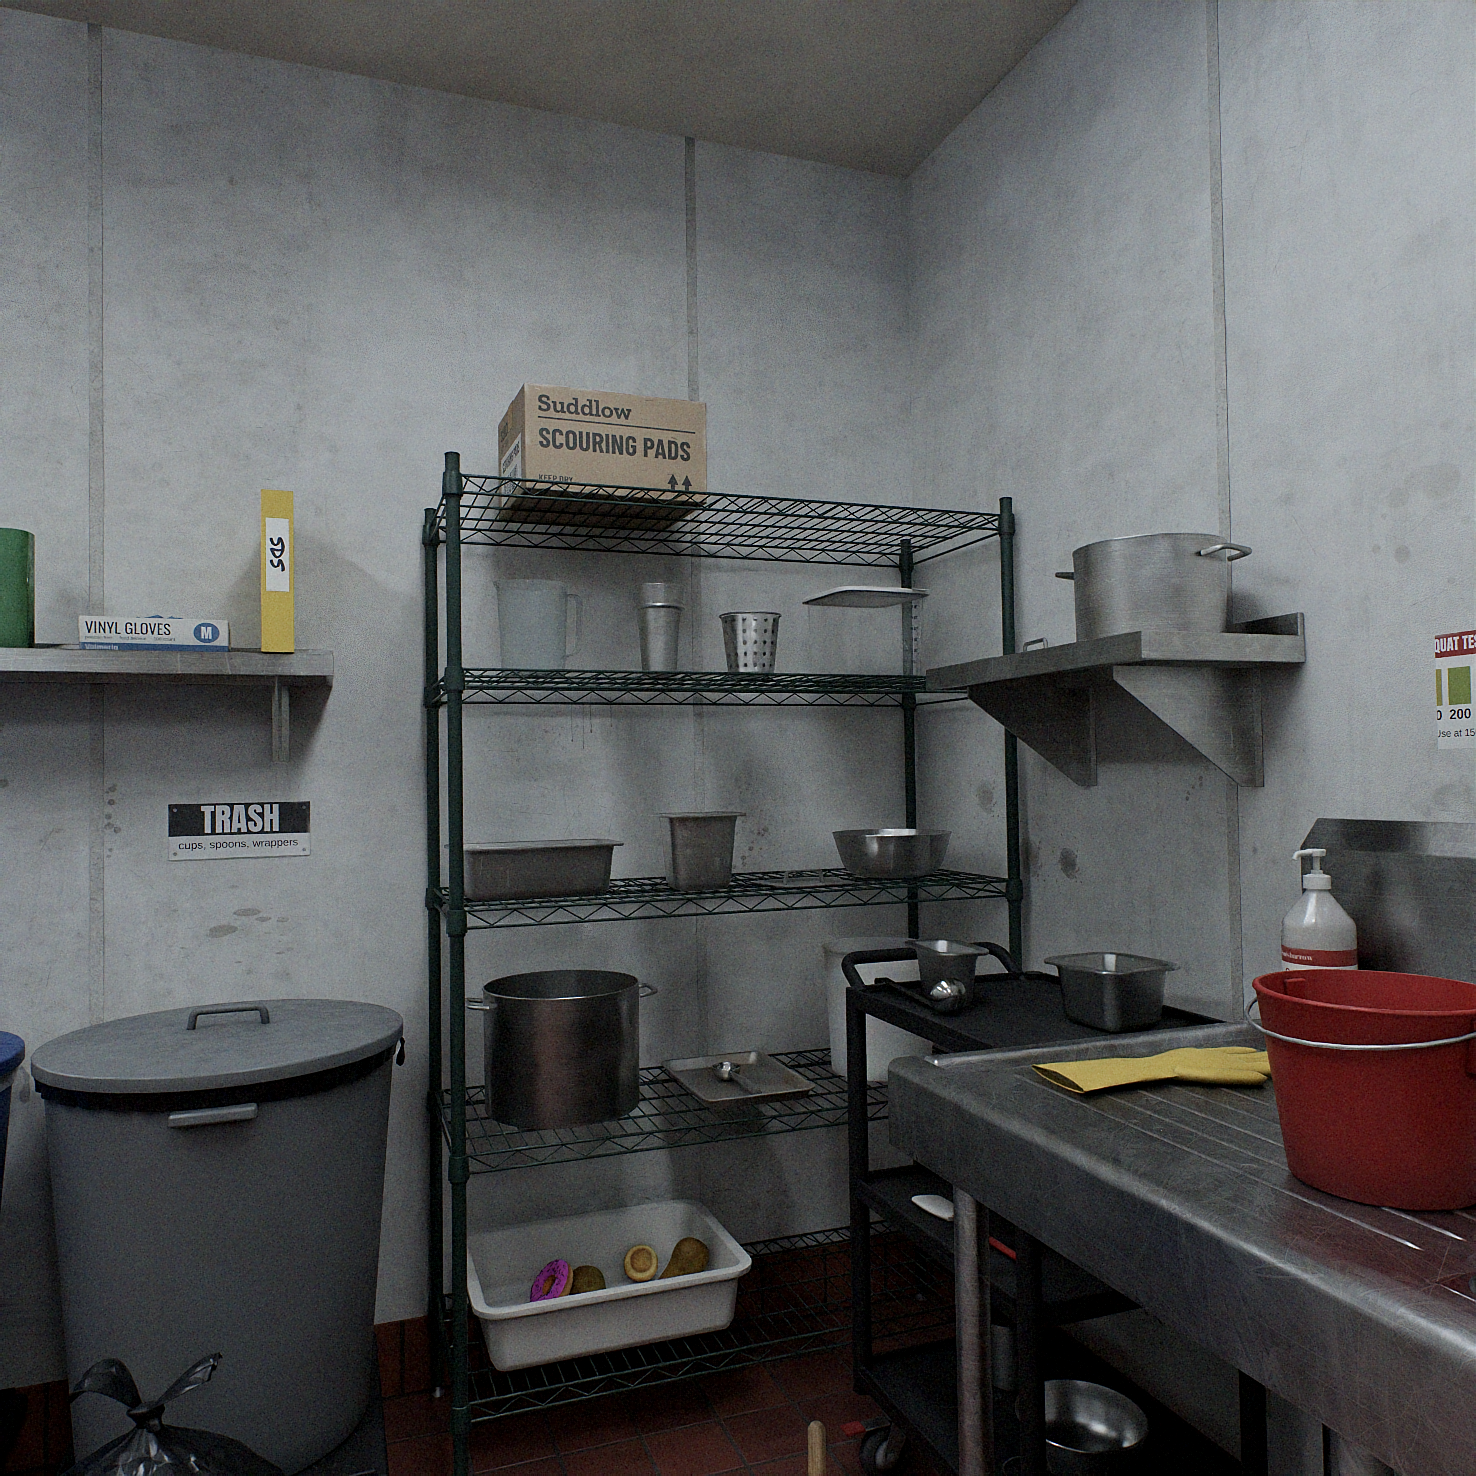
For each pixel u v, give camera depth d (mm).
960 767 2579
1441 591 1468
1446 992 1040
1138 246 2008
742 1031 2587
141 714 2184
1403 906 1452
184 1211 1675
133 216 2206
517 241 2463
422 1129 2339
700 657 2577
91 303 2174
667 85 2409
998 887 2436
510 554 2437
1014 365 2369
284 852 2261
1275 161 1720
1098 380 2113
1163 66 1947
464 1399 1902
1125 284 2041
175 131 2236
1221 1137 1120
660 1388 2315
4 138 2135
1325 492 1636
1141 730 2007
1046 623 2269
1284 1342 805
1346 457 1603
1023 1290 1530
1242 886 1788
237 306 2265
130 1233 1674
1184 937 1910
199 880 2210
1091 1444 1782
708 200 2619
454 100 2425
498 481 2320
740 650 2229
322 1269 1791
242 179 2275
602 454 2120
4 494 2117
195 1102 1667
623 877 2502
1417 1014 907
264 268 2284
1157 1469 1720
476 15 2180
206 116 2256
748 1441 2127
